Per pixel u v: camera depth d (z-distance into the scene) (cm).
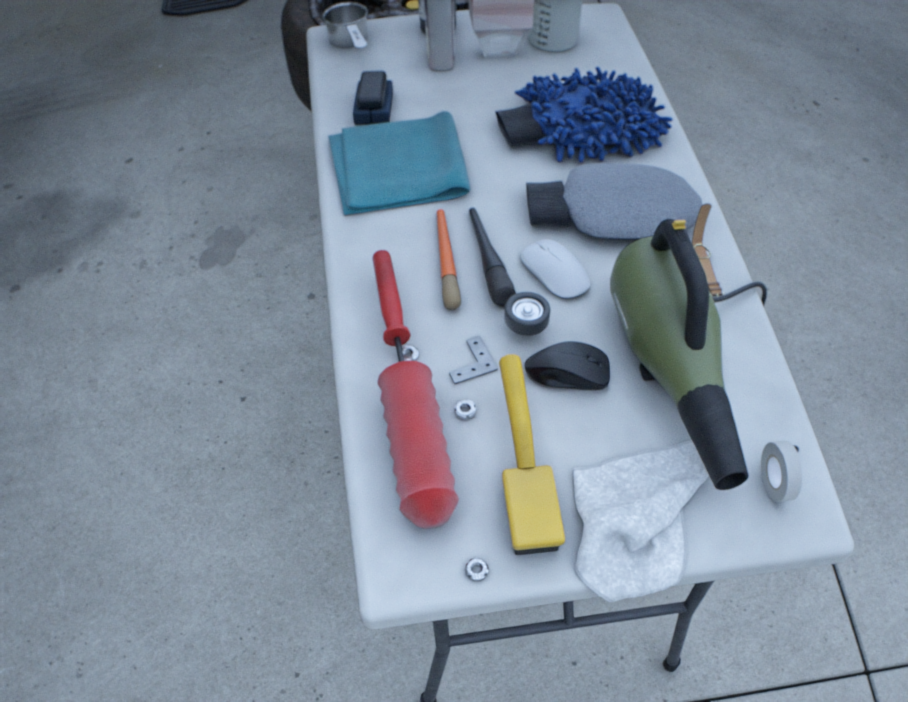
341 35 129.4
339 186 117.3
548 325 108.3
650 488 97.1
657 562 95.1
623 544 96.6
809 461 101.2
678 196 112.3
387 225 115.1
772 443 95.2
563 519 98.2
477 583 95.4
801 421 103.3
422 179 116.6
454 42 125.4
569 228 114.8
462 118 124.0
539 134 119.1
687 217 111.6
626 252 100.3
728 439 92.1
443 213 114.5
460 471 100.5
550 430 102.5
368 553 96.8
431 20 119.4
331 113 124.9
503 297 106.9
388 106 121.6
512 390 97.1
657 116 117.7
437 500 92.5
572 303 109.7
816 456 101.5
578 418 103.1
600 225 110.8
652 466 99.9
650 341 97.1
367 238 114.2
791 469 92.9
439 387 104.8
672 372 96.0
